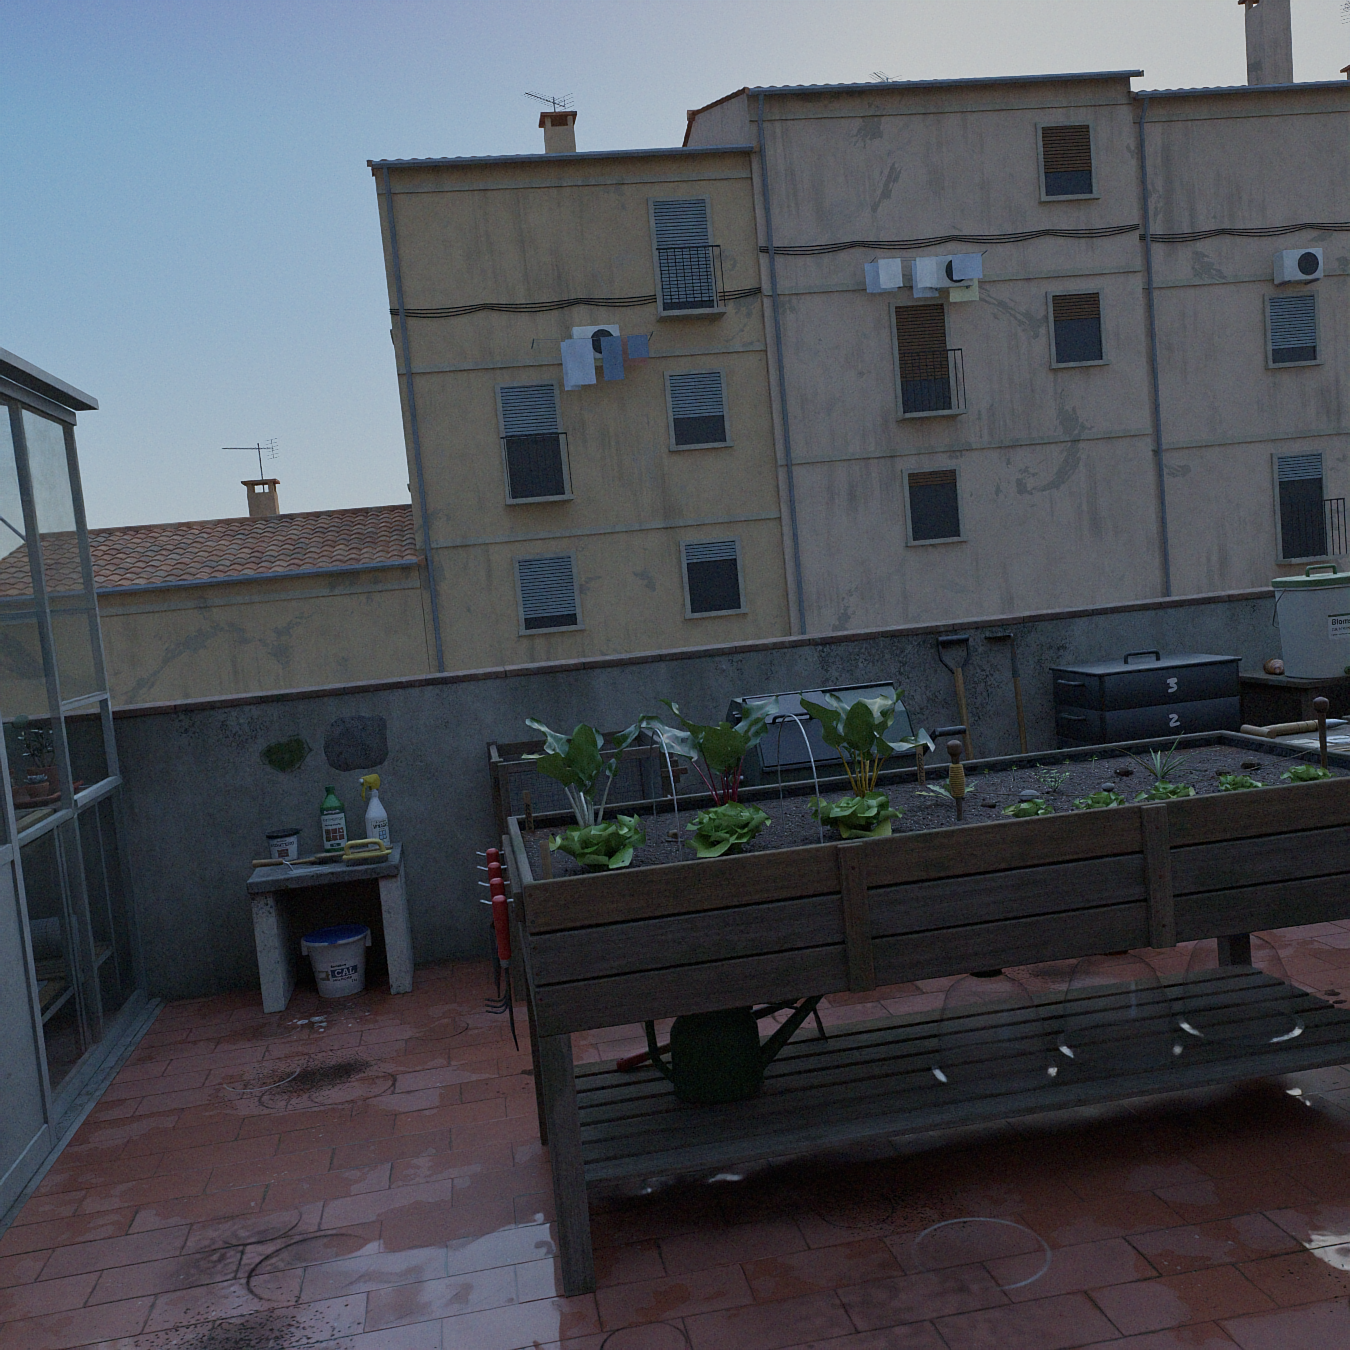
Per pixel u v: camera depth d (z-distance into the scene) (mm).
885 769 4426
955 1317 2317
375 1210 2925
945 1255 2520
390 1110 3483
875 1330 2299
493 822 4864
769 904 2517
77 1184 3222
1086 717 4869
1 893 3276
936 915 2572
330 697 4739
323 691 4727
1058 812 2795
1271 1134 2894
